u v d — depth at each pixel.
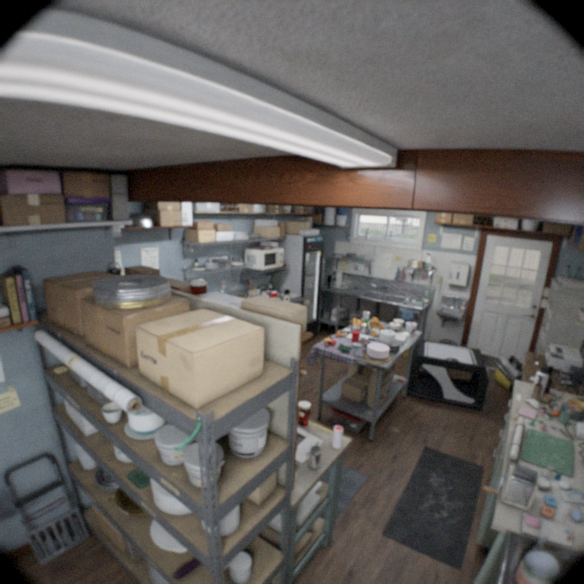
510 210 0.857
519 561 1.178
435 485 2.761
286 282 5.510
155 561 1.493
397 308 5.195
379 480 2.829
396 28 0.308
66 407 1.862
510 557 1.204
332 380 4.531
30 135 0.812
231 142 0.991
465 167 0.899
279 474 1.491
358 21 0.301
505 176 0.846
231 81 0.439
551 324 3.645
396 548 2.185
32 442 1.872
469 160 0.889
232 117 0.509
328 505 2.055
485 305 4.904
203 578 1.435
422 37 0.320
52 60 0.273
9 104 0.525
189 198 1.590
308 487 1.641
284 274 5.501
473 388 4.360
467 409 3.929
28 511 1.878
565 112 0.475
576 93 0.388
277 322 1.310
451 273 4.995
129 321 1.213
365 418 3.289
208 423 0.939
